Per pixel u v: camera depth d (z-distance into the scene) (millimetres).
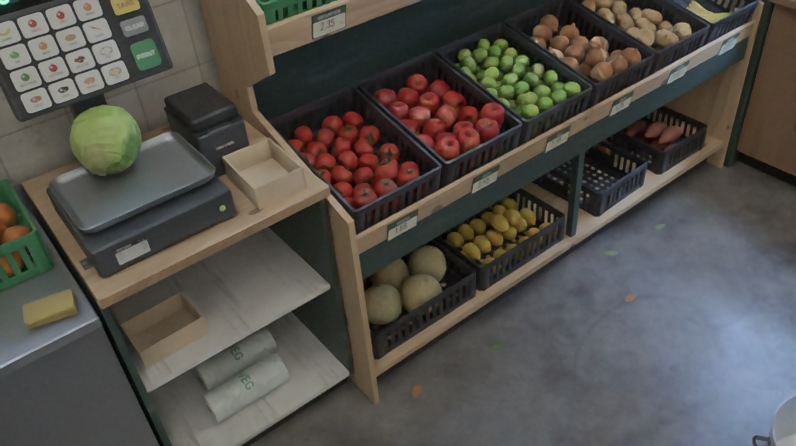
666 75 2597
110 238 1607
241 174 1808
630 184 2980
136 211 1637
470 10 2718
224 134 1867
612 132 2555
